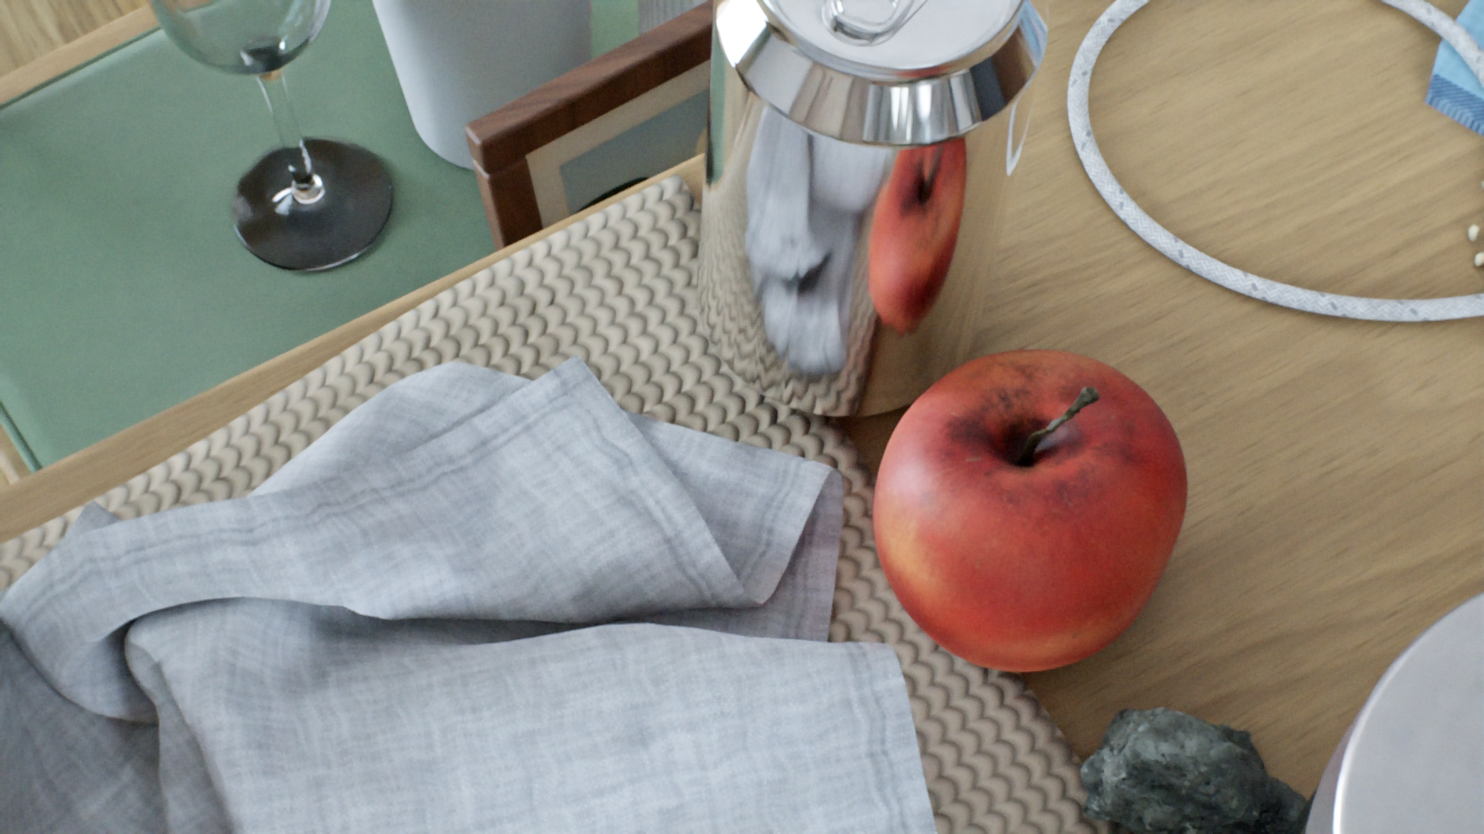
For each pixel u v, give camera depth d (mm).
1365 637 555
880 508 522
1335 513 570
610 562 544
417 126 919
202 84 943
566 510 550
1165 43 633
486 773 507
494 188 743
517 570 541
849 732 515
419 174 919
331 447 548
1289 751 542
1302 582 562
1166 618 557
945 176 492
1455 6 640
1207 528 568
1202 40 633
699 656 517
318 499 525
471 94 872
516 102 737
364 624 535
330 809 499
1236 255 603
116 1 1508
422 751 507
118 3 1507
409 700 513
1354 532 568
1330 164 616
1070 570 503
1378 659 553
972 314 557
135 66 949
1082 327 593
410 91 893
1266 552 565
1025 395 522
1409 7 632
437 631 540
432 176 919
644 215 602
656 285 593
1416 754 377
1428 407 584
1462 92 622
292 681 517
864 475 569
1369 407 583
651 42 747
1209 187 612
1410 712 381
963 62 474
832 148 482
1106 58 630
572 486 554
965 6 482
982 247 530
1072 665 551
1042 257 602
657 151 779
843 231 504
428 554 532
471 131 732
